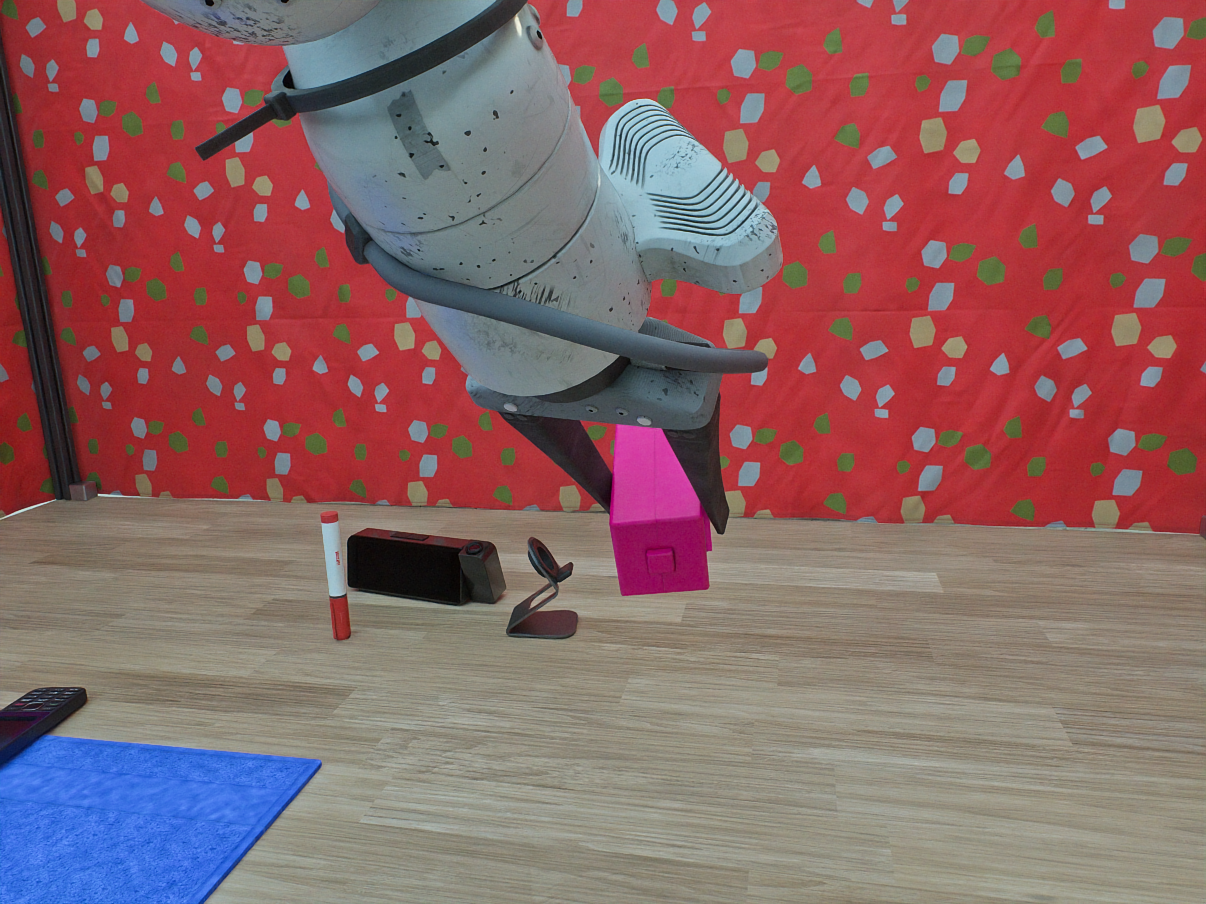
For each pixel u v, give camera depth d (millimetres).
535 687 797
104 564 1152
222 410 1406
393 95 206
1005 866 554
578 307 263
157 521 1332
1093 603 937
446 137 206
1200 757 661
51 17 1303
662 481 442
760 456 1239
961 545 1123
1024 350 1133
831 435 1218
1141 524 1154
